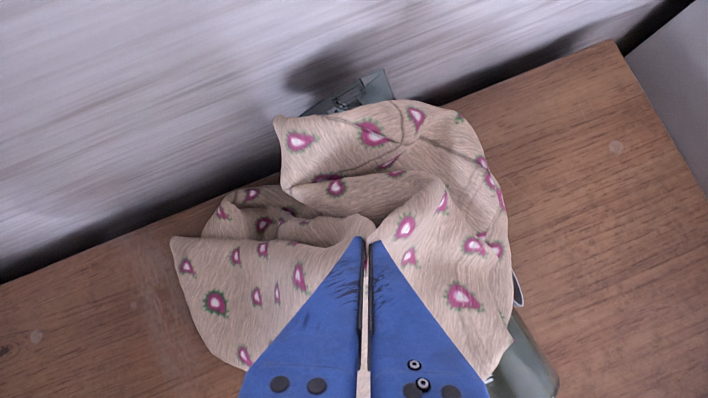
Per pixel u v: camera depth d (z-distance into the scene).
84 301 0.319
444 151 0.238
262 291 0.268
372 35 0.229
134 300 0.317
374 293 0.131
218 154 0.303
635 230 0.310
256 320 0.268
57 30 0.143
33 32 0.140
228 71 0.207
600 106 0.328
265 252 0.265
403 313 0.119
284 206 0.320
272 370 0.096
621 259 0.306
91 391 0.306
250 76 0.220
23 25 0.136
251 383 0.093
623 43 0.454
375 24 0.219
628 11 0.359
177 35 0.168
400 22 0.227
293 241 0.249
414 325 0.114
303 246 0.216
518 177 0.321
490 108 0.332
